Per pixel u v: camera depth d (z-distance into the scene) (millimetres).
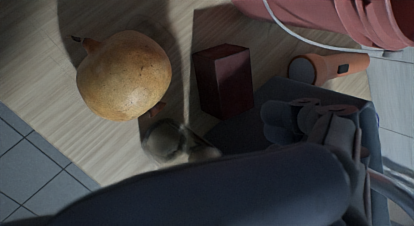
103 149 335
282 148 70
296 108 121
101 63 242
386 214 457
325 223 64
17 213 1170
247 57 344
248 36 401
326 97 359
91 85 243
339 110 102
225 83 338
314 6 264
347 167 70
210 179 57
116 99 245
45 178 1190
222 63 328
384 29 234
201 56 344
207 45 370
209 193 55
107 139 335
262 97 412
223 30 377
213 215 53
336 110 103
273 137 152
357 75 571
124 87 242
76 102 305
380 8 216
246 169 61
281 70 454
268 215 56
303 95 379
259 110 393
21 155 1118
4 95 269
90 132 322
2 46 258
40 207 1212
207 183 56
